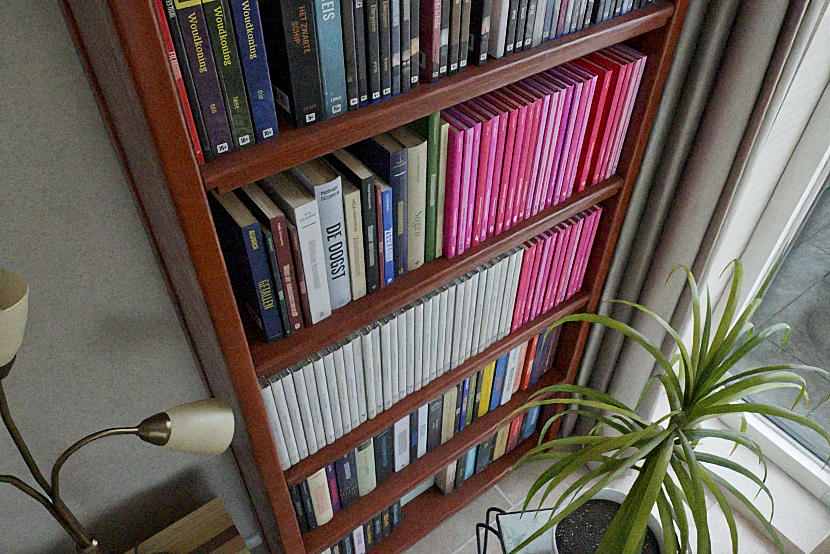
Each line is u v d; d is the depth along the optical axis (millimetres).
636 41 1048
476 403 1476
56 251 876
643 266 1386
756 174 1331
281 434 1024
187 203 641
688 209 1220
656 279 1353
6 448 1018
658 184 1274
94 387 1055
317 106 697
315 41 649
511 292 1222
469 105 914
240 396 869
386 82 734
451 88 777
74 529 843
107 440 1143
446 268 1009
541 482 984
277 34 637
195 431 843
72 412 1057
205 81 603
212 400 890
